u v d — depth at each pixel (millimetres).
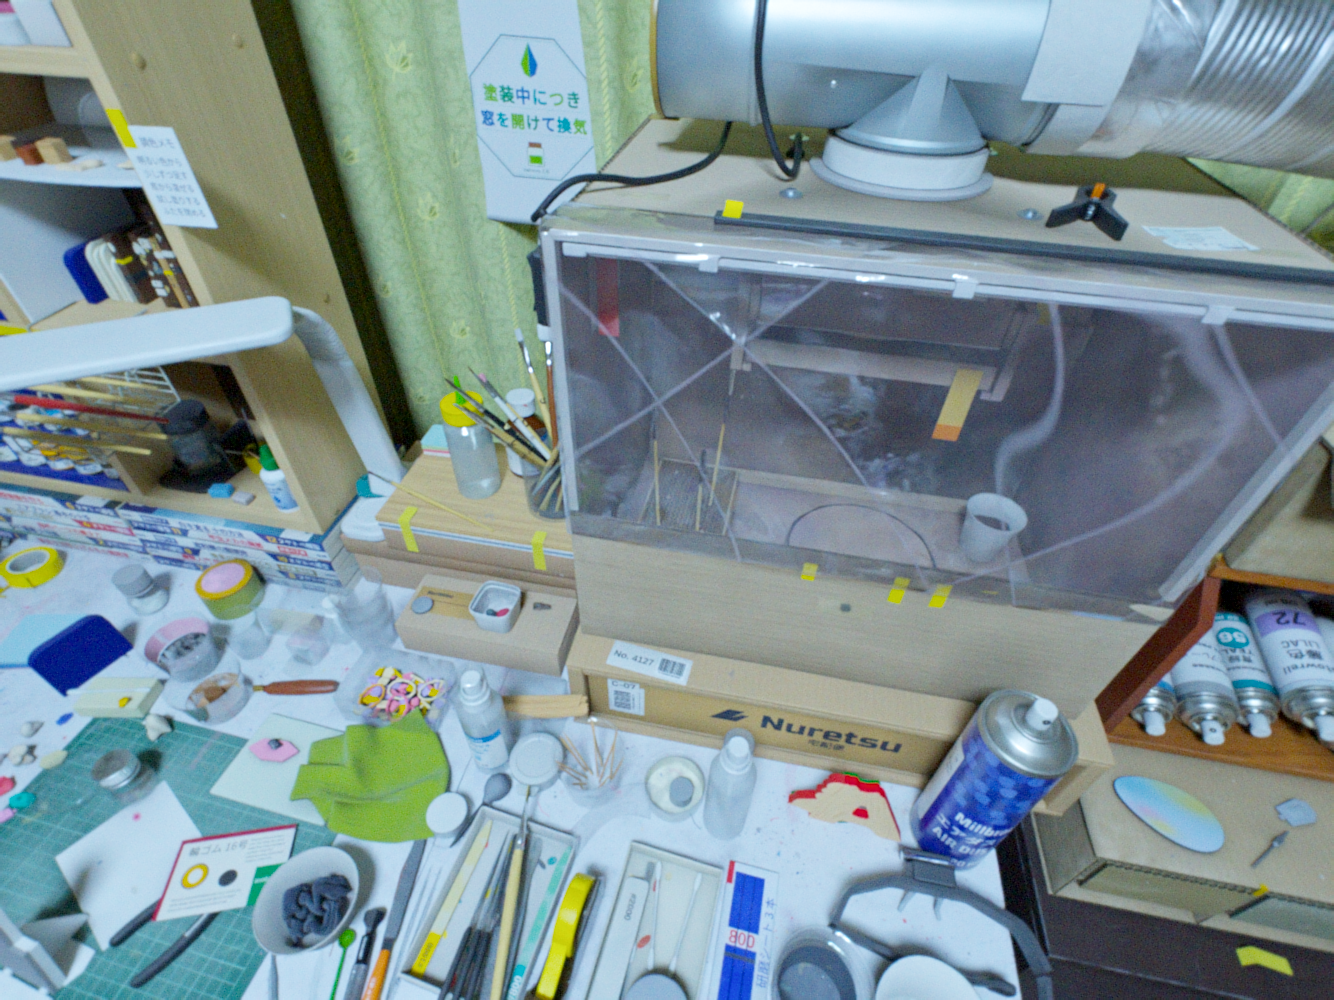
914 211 401
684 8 386
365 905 529
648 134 525
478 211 725
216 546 743
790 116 427
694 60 401
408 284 816
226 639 664
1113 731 645
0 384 428
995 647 511
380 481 742
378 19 668
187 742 625
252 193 552
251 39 529
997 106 392
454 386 587
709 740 632
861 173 427
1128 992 802
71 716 642
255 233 562
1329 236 609
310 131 770
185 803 583
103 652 676
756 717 599
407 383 912
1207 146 394
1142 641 476
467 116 662
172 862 546
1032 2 360
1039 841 671
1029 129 401
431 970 496
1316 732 636
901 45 377
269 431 618
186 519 724
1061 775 441
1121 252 347
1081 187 407
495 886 531
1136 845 576
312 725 635
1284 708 628
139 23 440
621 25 612
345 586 685
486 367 941
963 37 370
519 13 599
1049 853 649
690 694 594
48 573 765
